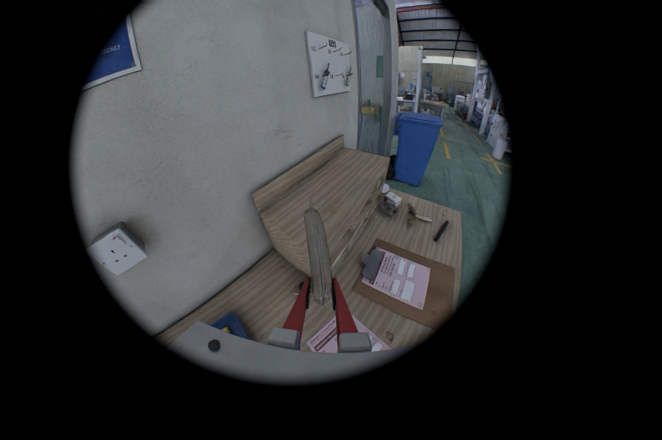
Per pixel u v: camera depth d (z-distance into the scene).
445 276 0.285
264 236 0.490
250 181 0.389
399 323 0.235
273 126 0.395
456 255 0.323
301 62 0.396
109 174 0.160
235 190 0.362
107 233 0.152
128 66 0.140
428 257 0.363
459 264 0.294
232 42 0.249
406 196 0.634
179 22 0.168
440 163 1.936
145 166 0.205
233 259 0.412
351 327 0.058
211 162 0.300
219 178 0.323
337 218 0.351
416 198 0.606
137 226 0.206
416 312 0.240
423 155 1.414
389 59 1.167
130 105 0.164
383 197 0.667
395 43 1.234
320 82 0.465
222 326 0.289
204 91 0.248
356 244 0.491
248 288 0.402
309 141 0.526
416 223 0.494
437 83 7.420
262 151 0.392
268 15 0.275
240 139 0.336
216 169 0.312
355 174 0.498
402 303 0.276
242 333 0.275
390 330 0.228
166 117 0.213
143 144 0.195
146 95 0.178
